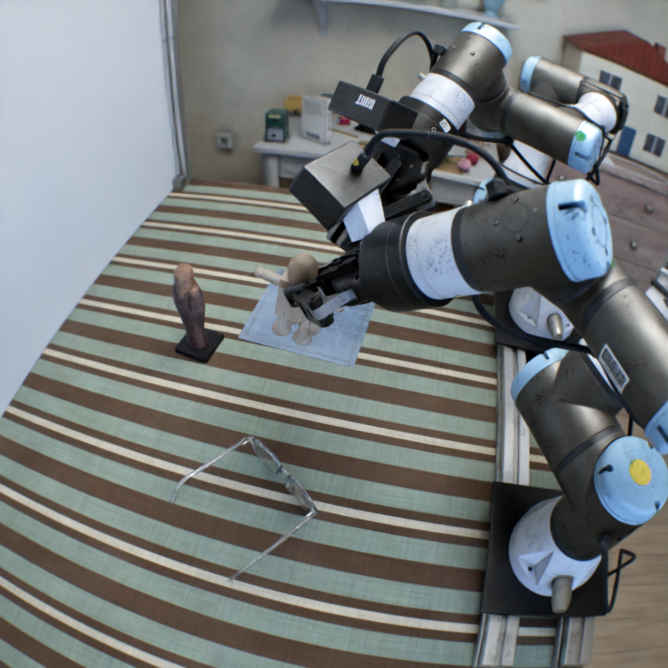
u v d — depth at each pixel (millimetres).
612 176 1326
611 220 1446
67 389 719
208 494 614
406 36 390
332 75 1752
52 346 781
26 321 711
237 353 782
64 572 516
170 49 881
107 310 844
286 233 1008
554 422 437
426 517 598
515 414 669
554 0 1241
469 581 534
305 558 559
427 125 429
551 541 445
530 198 262
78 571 520
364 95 380
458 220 306
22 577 499
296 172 1626
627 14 1149
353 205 353
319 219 365
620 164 1332
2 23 431
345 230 480
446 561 555
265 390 734
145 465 638
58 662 426
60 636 453
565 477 418
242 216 1052
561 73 560
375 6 1482
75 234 801
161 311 844
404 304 364
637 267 1539
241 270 923
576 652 421
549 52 1418
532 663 447
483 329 832
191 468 639
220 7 1587
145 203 1029
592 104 495
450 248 308
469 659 461
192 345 771
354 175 358
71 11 561
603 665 975
